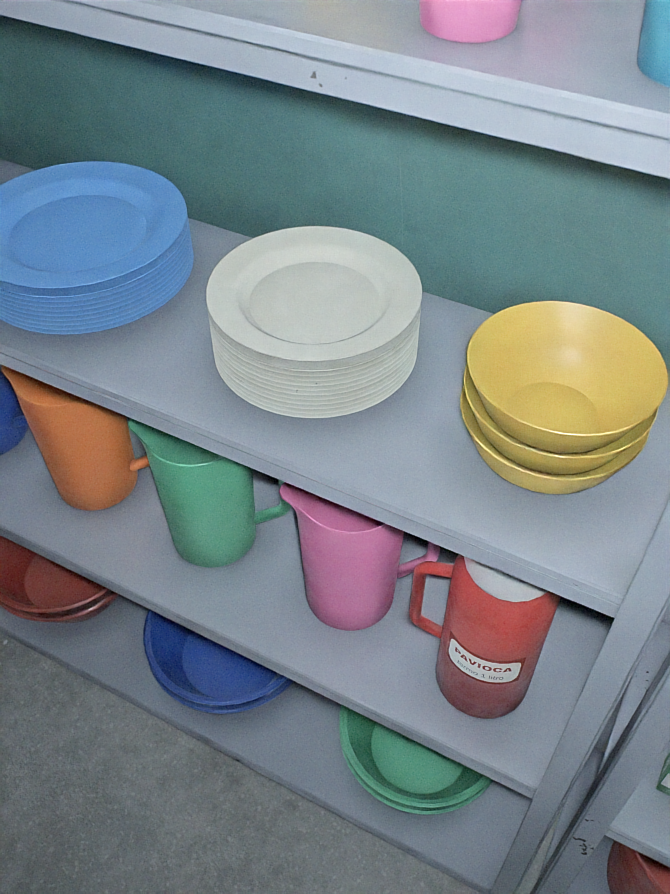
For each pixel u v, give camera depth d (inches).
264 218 37.23
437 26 17.71
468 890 51.81
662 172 16.37
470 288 34.46
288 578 43.47
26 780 56.34
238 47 18.99
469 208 32.00
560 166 29.19
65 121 39.07
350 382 28.52
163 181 35.40
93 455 43.10
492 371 27.66
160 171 38.32
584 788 51.19
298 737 53.35
